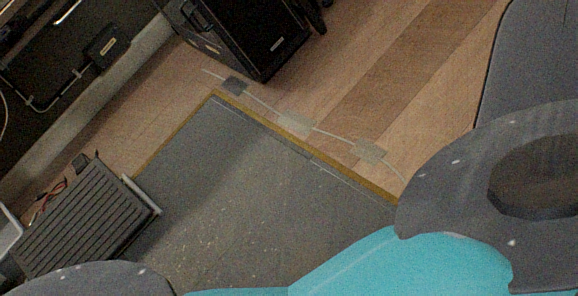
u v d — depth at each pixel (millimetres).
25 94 2556
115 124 2622
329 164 2022
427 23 2150
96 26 2621
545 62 1232
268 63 2302
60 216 2290
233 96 2389
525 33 1287
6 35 1783
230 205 2117
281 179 2079
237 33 2207
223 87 2439
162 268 2103
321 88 2211
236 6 2174
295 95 2249
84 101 2681
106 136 2607
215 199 2160
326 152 2054
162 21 2740
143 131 2519
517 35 1294
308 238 1912
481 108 1264
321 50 2310
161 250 2147
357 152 1997
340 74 2206
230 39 2203
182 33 2564
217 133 2323
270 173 2113
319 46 2325
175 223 2183
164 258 2122
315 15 2302
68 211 2285
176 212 2208
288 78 2309
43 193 2587
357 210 1887
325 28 2339
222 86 2444
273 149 2162
